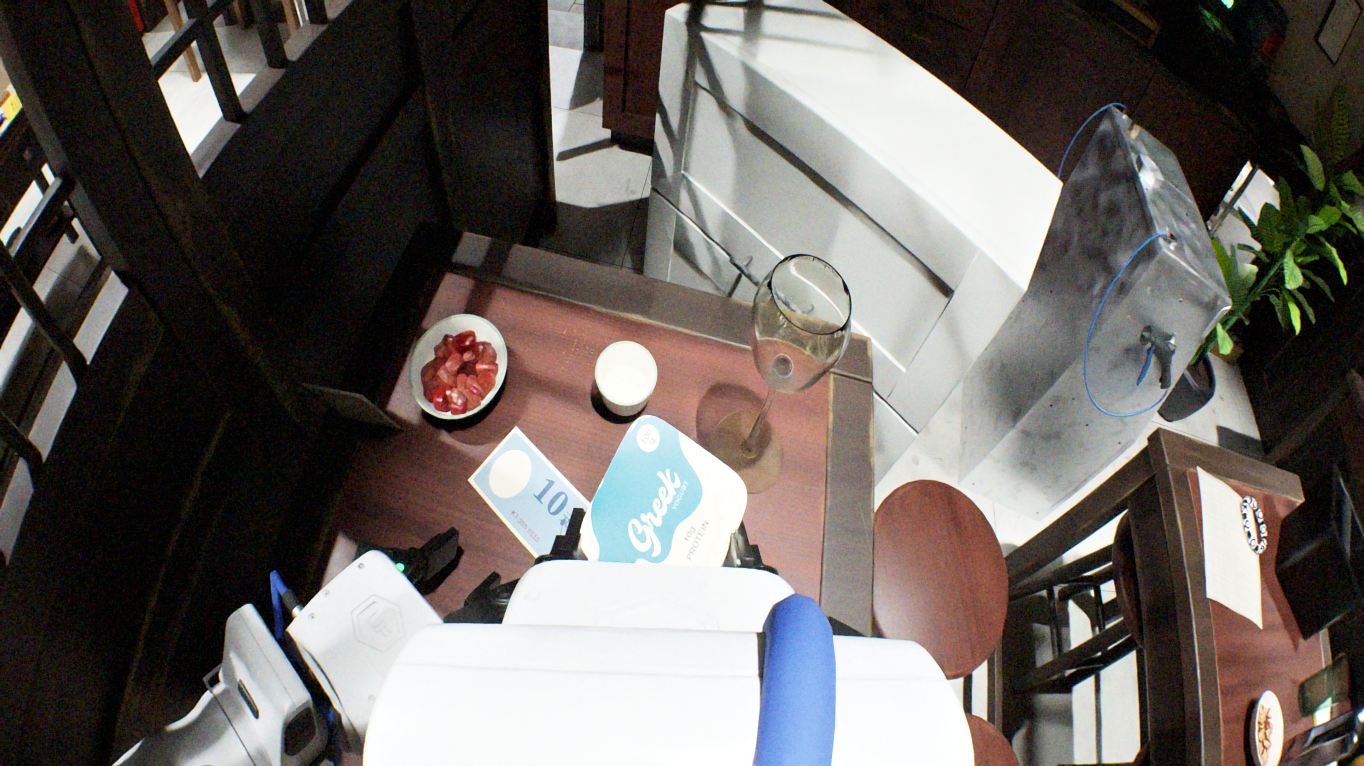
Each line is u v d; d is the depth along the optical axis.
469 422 0.554
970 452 1.376
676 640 0.053
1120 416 0.957
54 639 0.230
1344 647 0.844
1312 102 1.241
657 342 0.629
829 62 0.935
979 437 1.347
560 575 0.177
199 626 0.436
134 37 0.259
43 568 0.220
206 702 0.218
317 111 0.553
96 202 0.260
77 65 0.211
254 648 0.222
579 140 1.920
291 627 0.295
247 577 0.528
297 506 0.478
